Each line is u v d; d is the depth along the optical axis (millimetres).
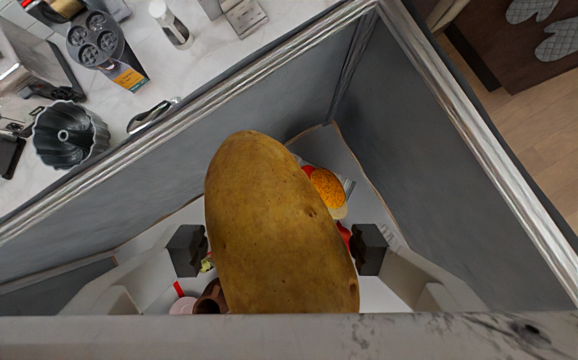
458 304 59
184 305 858
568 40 1009
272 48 302
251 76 290
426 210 547
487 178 312
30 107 758
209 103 294
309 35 285
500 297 444
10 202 861
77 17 690
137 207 618
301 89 475
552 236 254
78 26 694
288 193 95
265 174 98
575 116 1454
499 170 257
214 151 523
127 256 905
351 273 91
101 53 678
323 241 88
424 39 270
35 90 719
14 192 861
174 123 298
